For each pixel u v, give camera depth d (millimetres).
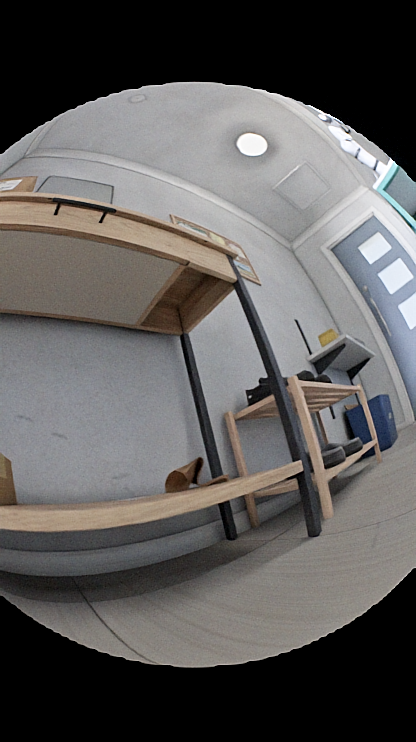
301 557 334
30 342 588
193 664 67
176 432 739
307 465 483
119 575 408
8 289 467
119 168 1417
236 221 2051
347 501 578
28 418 510
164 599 277
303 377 734
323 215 2261
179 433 744
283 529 570
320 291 2472
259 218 2314
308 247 2562
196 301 815
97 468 562
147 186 1452
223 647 111
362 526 340
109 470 577
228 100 863
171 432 730
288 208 2189
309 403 933
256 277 1560
